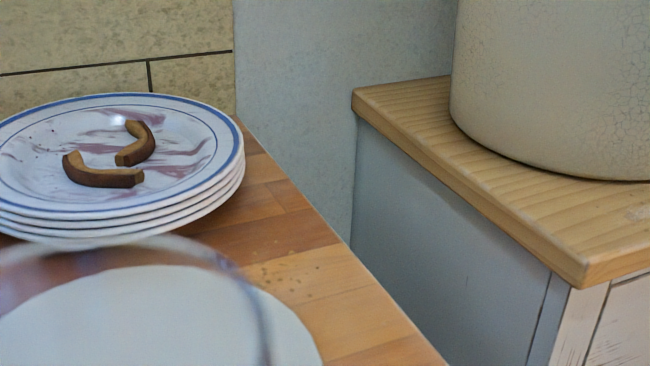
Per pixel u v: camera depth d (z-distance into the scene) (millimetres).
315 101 662
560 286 454
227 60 590
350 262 416
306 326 361
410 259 647
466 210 541
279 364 332
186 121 519
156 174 463
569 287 446
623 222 454
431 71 711
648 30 434
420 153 569
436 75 716
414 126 587
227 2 563
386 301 383
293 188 498
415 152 577
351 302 381
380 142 659
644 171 495
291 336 349
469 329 572
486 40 506
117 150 493
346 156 715
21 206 388
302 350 341
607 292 473
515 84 495
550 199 478
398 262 672
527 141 508
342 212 753
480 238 531
